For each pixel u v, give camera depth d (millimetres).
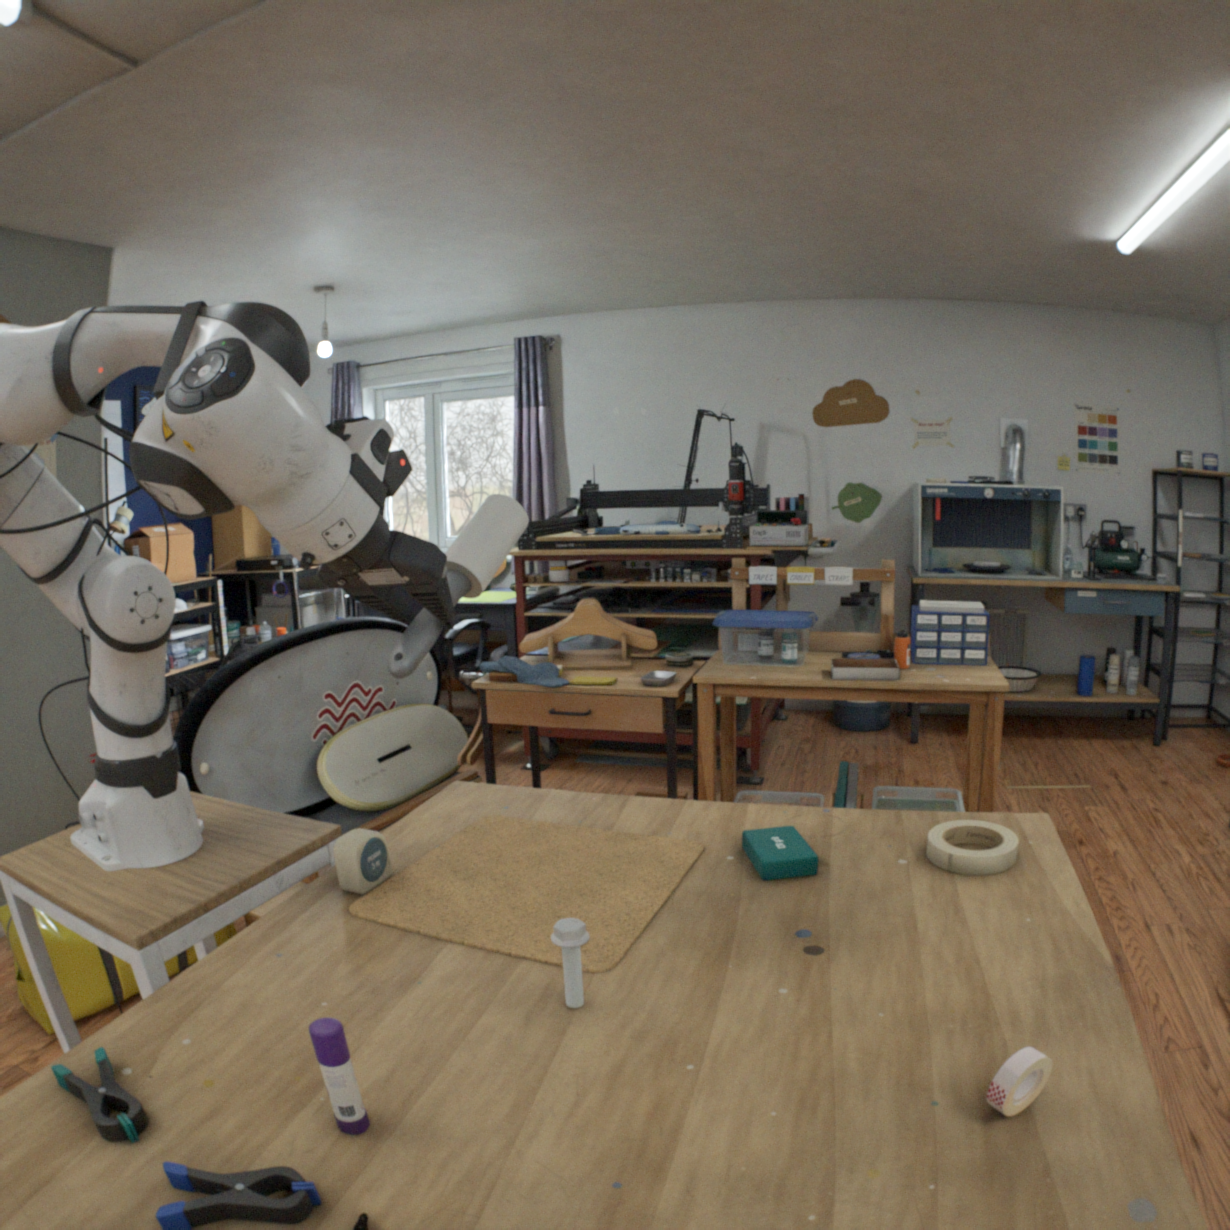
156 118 1565
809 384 4597
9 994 1758
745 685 2267
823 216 2974
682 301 4598
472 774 2856
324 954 776
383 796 2544
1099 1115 471
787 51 1618
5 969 1879
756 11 1423
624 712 2344
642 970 761
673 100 1947
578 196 2757
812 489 4705
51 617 2420
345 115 1848
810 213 2946
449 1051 630
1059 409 4228
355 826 2431
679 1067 611
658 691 2308
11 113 1342
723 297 4495
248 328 572
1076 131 1803
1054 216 2616
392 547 655
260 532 5580
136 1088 514
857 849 1011
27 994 1606
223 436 489
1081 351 4122
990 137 1993
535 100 1914
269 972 732
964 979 700
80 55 1202
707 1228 431
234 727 2210
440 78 1714
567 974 693
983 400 4345
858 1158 485
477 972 758
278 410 506
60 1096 477
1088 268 3246
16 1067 1461
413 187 2515
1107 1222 363
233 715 2208
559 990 728
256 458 510
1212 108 1451
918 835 1039
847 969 741
